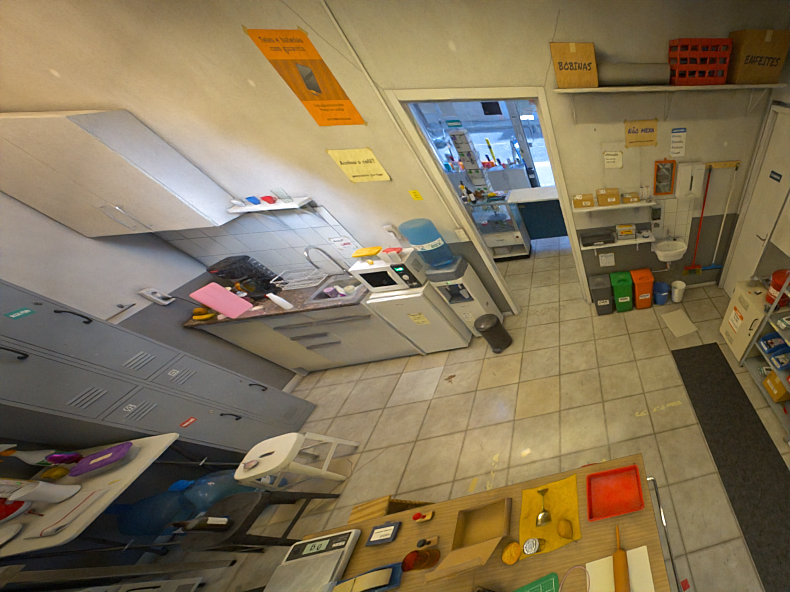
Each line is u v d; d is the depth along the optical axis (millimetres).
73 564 1451
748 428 2269
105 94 1433
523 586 959
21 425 1309
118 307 1727
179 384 1694
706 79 1776
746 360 2632
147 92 1459
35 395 1270
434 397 2501
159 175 1560
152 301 1862
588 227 2656
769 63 1797
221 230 1995
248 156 1735
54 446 1458
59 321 1357
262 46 1429
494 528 1079
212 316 2017
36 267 1496
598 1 1573
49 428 1362
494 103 5388
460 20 1513
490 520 1098
